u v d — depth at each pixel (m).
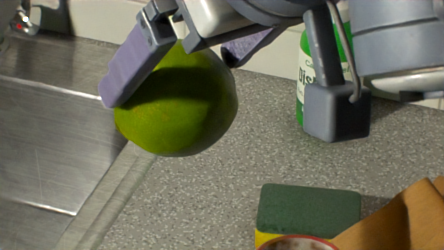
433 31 0.302
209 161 1.094
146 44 0.540
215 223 1.017
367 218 0.944
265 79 1.218
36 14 1.214
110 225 1.011
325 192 1.005
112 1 1.243
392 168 1.088
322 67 0.483
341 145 1.118
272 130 1.139
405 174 1.080
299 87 1.112
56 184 1.268
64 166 1.249
